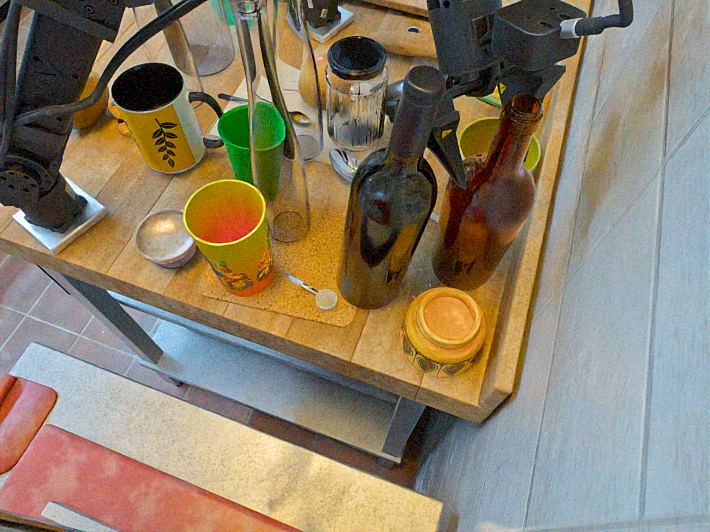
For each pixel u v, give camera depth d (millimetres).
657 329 232
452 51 387
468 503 520
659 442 200
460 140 610
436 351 491
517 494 363
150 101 648
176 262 598
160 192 657
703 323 196
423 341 496
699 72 278
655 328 234
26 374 609
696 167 245
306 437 1365
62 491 511
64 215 596
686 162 258
